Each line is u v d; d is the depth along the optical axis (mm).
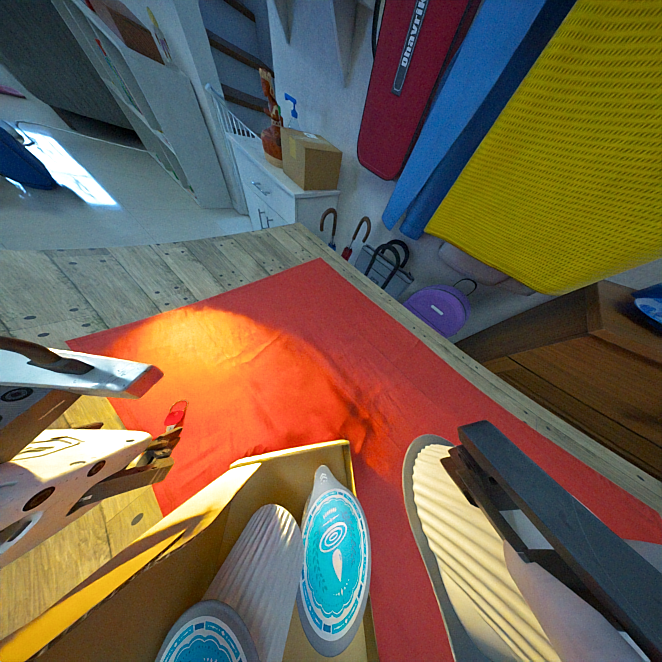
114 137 2190
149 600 136
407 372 460
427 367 486
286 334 435
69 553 231
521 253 465
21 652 64
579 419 533
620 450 526
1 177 1500
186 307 412
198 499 150
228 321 417
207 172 1817
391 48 597
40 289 371
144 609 134
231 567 166
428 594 269
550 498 55
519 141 404
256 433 308
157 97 1468
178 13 1305
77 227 1421
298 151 760
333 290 575
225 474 218
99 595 70
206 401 318
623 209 378
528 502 56
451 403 439
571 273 429
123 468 178
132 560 83
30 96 2110
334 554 214
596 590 51
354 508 237
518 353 529
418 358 497
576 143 376
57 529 142
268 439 307
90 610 65
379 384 419
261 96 2198
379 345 489
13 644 70
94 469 141
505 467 61
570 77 361
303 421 335
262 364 378
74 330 343
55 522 137
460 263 626
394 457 340
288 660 223
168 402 307
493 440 67
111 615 113
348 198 980
